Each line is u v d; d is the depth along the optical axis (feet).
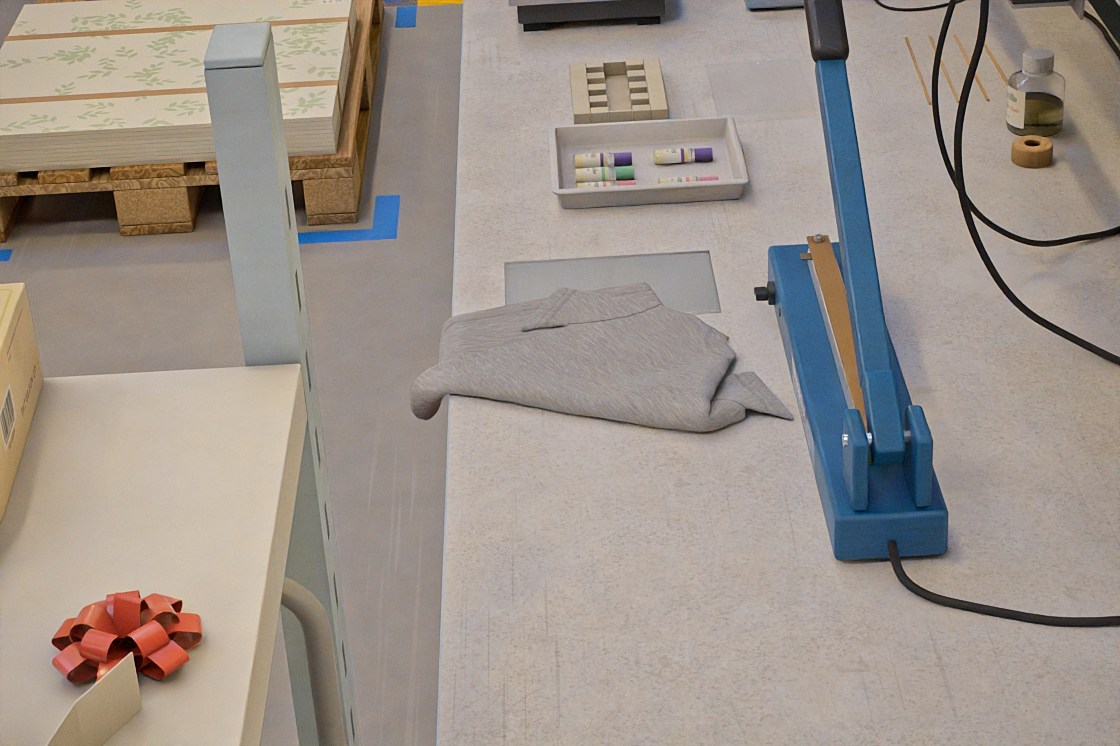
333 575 4.147
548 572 5.386
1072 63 8.086
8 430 3.507
